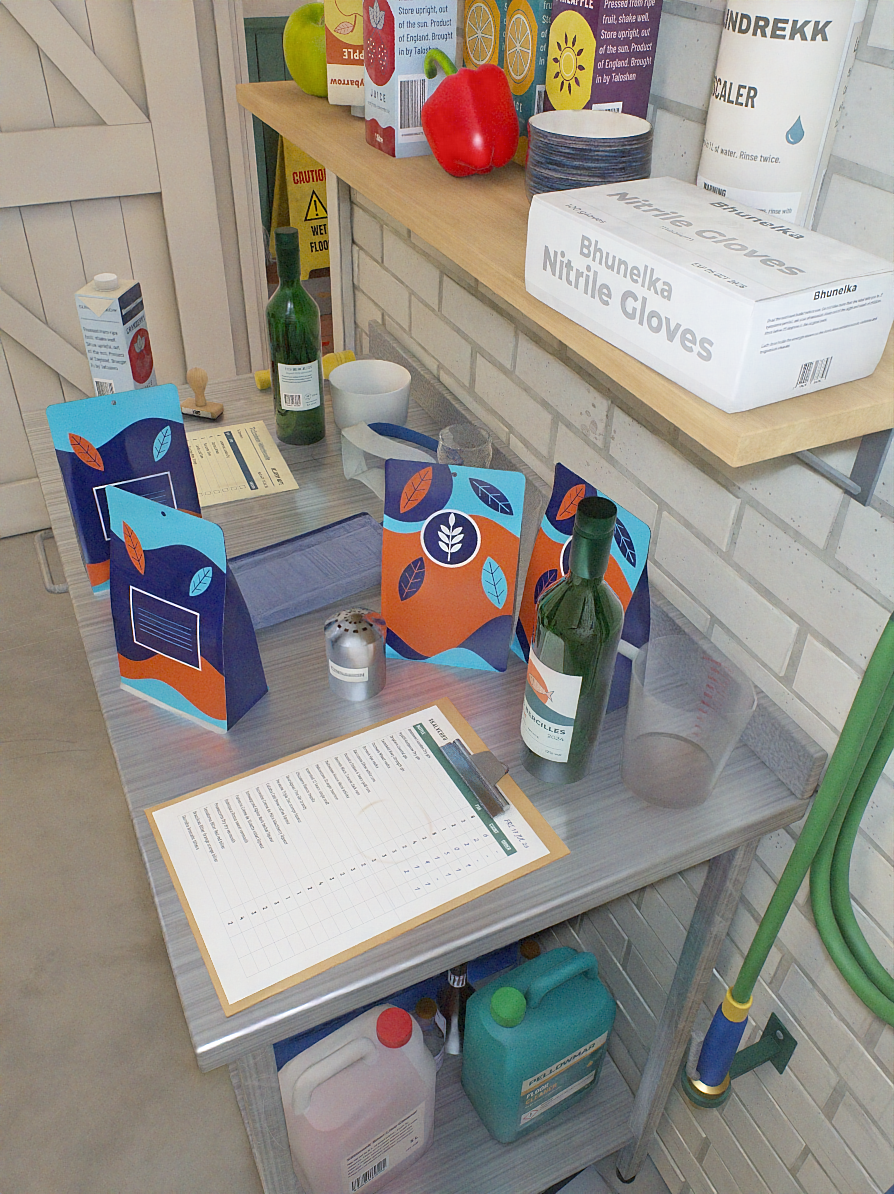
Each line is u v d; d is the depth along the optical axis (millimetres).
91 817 1994
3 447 2631
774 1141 1154
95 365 1407
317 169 4306
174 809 884
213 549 871
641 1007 1395
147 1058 1605
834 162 733
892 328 646
